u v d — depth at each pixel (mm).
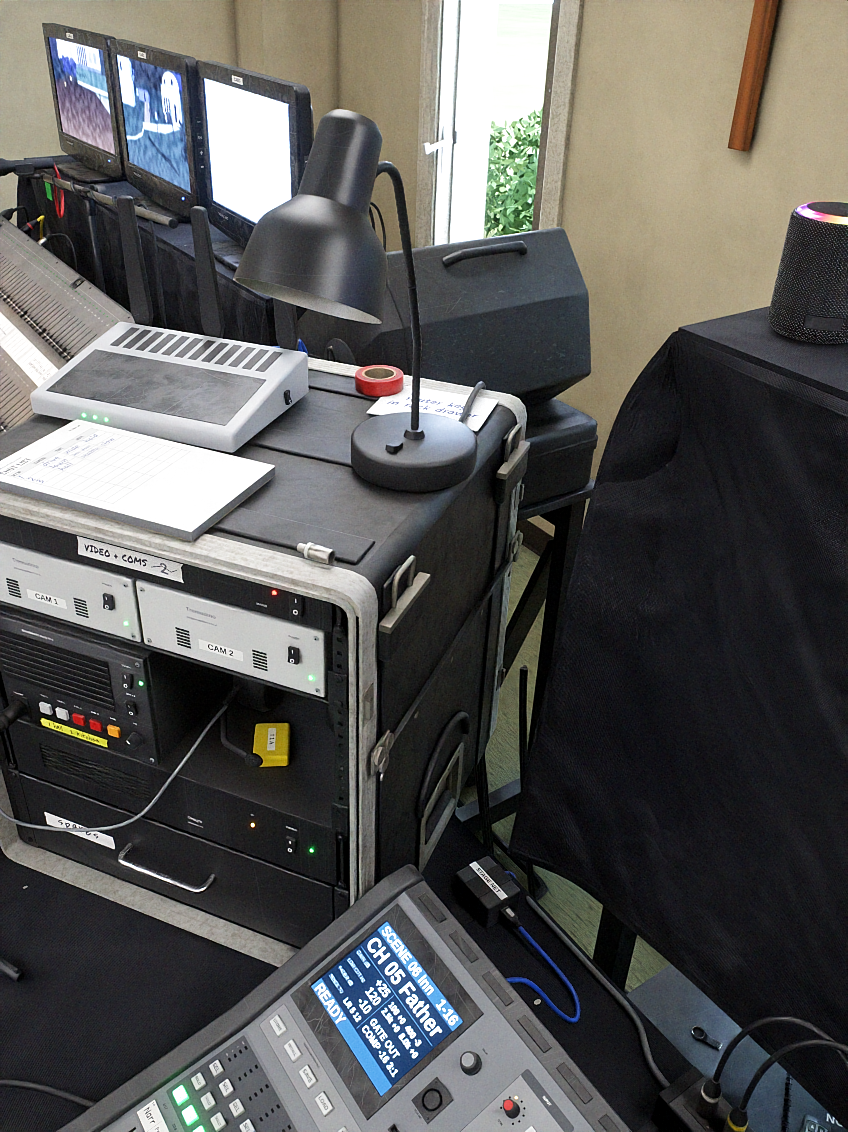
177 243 2087
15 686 1169
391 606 930
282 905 1173
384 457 1019
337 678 949
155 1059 1103
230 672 1009
